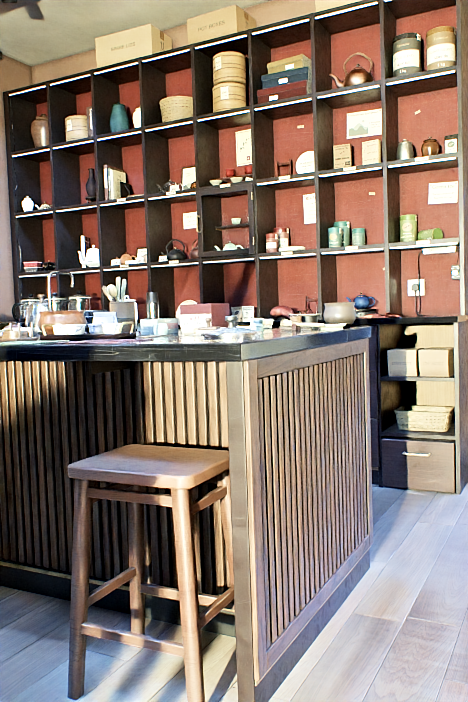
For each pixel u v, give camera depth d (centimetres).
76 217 459.5
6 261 457.1
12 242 460.3
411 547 245.7
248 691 145.4
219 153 411.6
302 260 391.4
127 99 440.3
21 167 463.7
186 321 220.7
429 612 193.0
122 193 426.2
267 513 149.7
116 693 157.2
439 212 353.5
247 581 143.6
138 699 154.4
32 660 173.8
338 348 193.5
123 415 195.7
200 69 391.2
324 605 185.7
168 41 417.7
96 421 201.3
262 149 380.1
